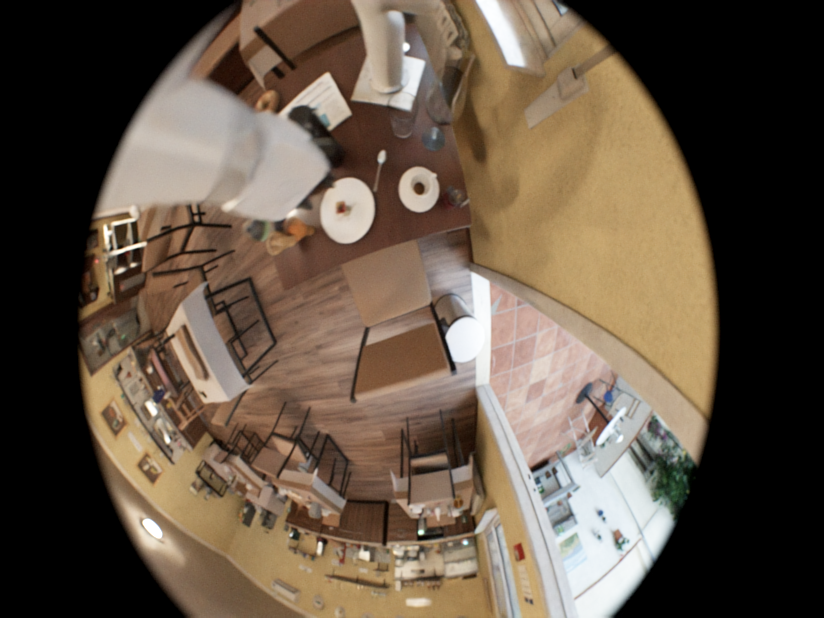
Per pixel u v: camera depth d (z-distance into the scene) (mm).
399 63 198
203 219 962
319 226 456
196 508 1556
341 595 1588
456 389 1650
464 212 431
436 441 2010
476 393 1613
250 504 3015
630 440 1084
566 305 367
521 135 312
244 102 560
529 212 433
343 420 1897
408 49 214
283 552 2235
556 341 1411
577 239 271
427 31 244
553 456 2550
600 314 243
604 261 204
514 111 281
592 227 213
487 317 1344
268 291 1301
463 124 592
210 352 755
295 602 1231
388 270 788
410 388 1653
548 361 1511
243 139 52
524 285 573
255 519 2860
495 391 1667
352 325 1410
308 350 1525
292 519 2687
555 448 2389
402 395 1693
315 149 128
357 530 2470
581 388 1714
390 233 465
